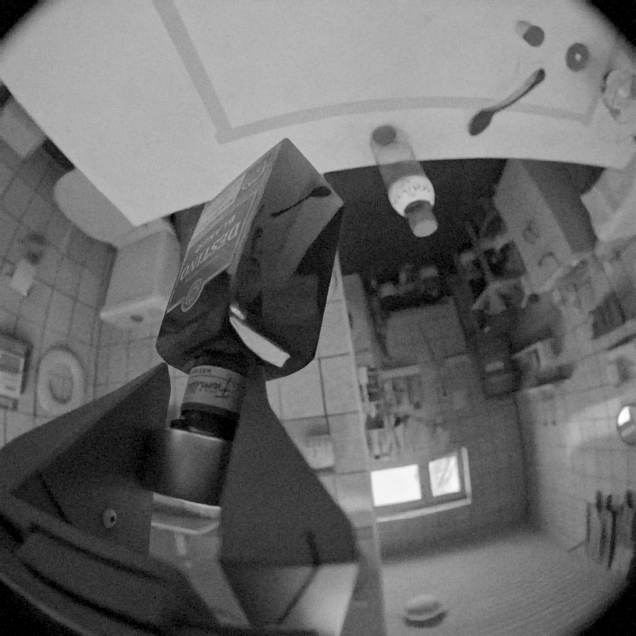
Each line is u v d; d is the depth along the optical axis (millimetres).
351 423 924
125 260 1196
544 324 1741
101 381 1208
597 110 276
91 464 53
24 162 780
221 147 406
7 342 697
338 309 1074
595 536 623
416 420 2435
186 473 69
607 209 645
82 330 1193
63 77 197
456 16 205
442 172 1554
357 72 307
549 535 1359
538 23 171
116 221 1031
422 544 2039
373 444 2304
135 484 71
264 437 61
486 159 1428
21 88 169
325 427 936
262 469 50
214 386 94
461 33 229
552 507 1473
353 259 2452
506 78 284
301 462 53
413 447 2361
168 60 245
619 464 839
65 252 1114
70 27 135
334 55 280
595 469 1055
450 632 780
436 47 258
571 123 330
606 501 655
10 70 131
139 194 458
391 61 288
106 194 432
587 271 1144
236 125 372
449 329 2720
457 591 1178
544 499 1622
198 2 179
